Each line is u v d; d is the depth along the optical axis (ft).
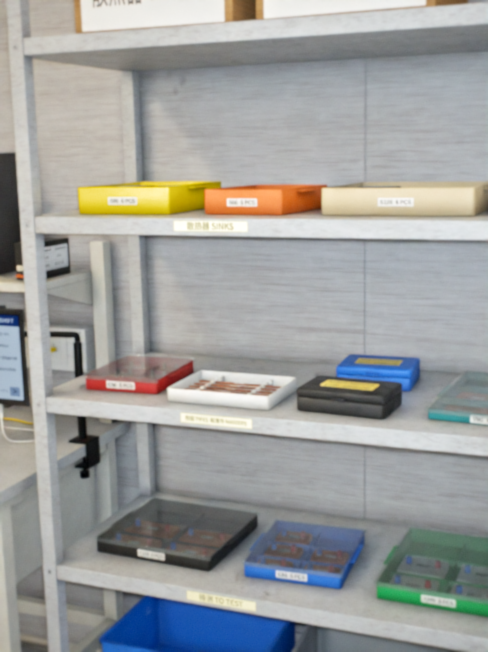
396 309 7.425
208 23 6.186
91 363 8.481
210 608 8.144
